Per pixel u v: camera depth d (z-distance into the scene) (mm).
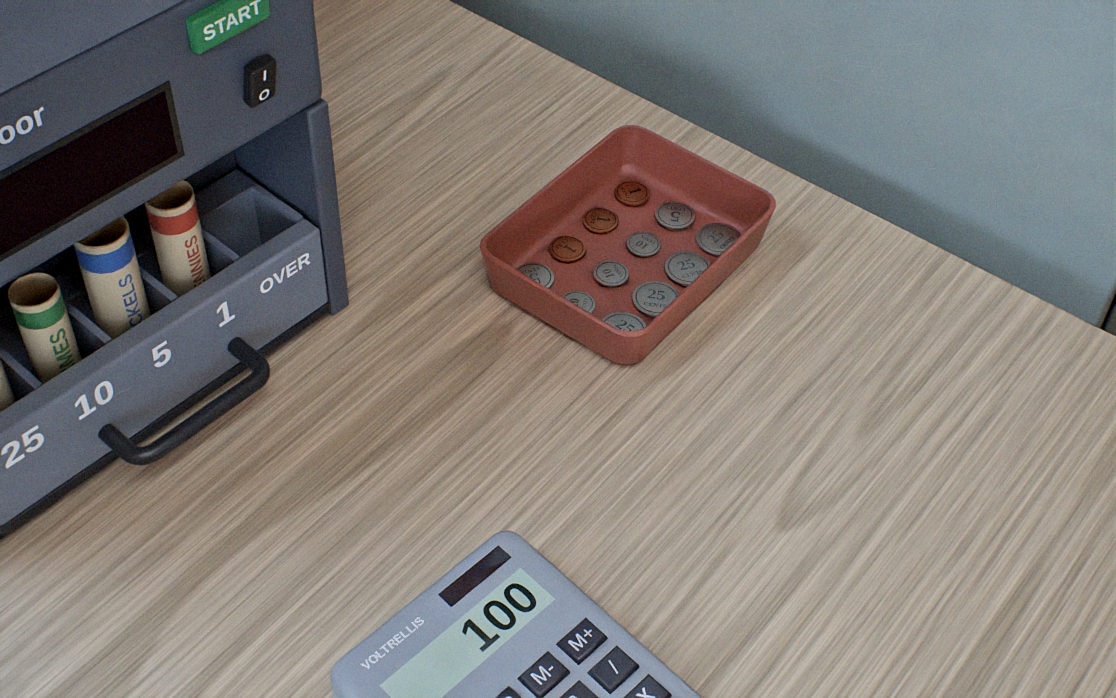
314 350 693
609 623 578
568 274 730
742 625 598
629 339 668
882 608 606
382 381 682
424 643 566
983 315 725
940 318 722
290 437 657
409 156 792
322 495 636
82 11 499
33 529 618
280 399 672
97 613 592
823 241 757
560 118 819
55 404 588
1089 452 667
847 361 700
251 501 632
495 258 697
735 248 710
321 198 653
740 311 721
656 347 702
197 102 563
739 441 664
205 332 636
